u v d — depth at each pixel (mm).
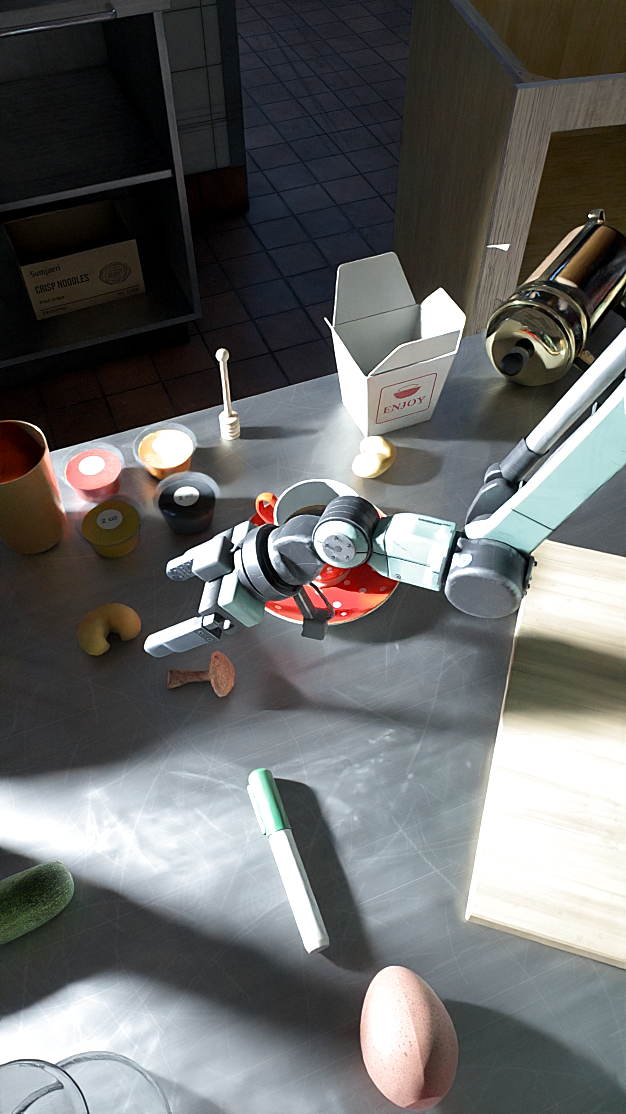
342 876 595
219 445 863
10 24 1503
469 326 1716
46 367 2203
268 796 612
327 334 2333
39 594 749
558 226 1799
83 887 592
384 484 827
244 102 3215
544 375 866
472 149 1561
